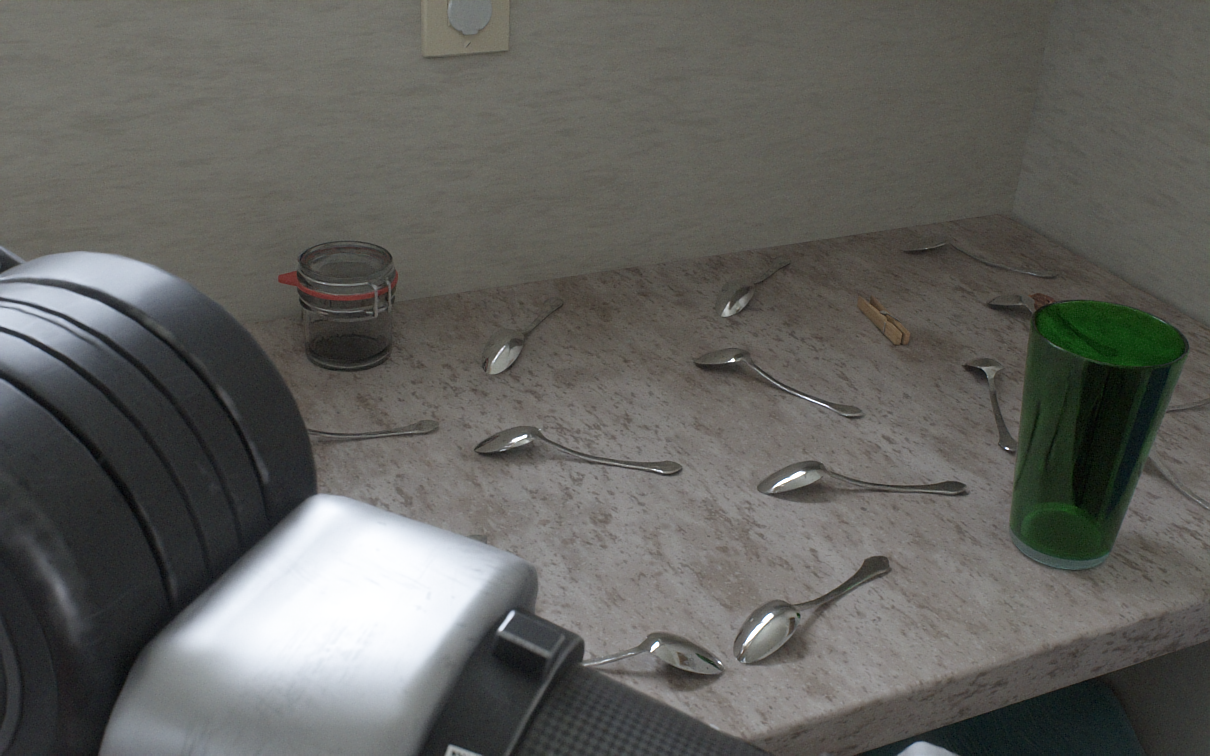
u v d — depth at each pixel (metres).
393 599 0.282
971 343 1.161
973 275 1.283
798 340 1.148
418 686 0.261
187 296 0.312
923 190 1.366
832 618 0.832
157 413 0.284
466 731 0.264
